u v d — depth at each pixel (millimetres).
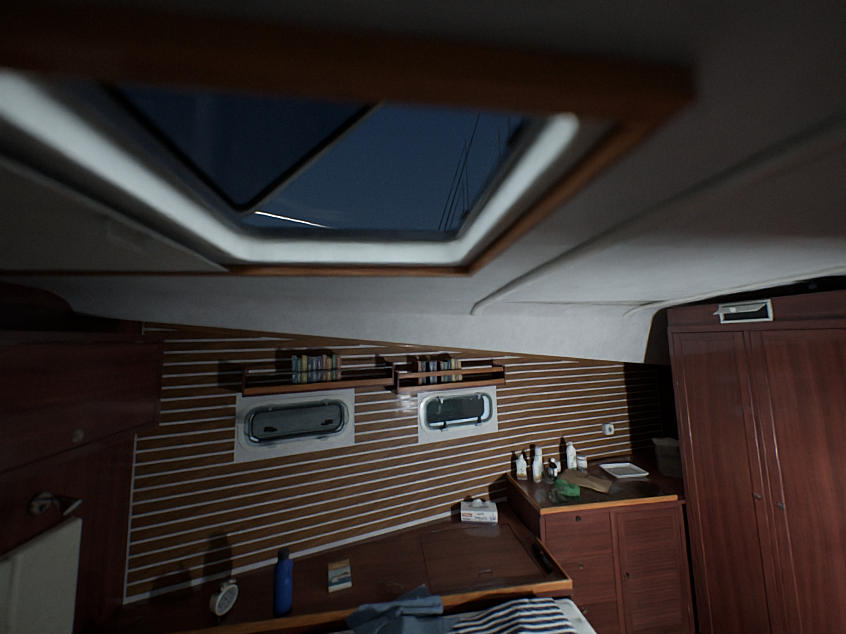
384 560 1622
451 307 1658
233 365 1643
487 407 2247
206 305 1304
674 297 1656
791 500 1366
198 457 1544
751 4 220
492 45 246
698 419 1766
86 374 944
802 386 1327
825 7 224
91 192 461
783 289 1526
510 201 531
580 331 2044
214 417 1587
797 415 1344
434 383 1965
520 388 2350
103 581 1291
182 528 1491
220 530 1547
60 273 782
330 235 848
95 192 461
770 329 1430
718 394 1659
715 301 1835
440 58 238
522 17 225
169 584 1451
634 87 259
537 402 2386
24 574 970
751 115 334
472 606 1345
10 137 332
